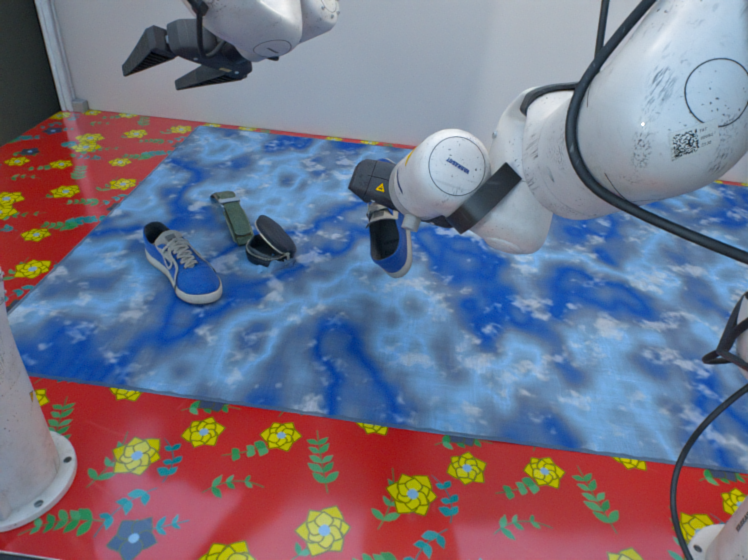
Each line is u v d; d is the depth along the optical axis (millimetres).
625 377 824
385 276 985
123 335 818
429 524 616
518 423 738
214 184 1214
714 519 647
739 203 1331
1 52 1777
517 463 690
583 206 381
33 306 854
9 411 531
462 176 524
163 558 566
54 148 1302
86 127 1412
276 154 1362
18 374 536
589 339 887
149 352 794
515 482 668
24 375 550
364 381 779
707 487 682
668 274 1056
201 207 1129
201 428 697
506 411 751
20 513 581
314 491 639
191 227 1067
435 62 1348
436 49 1331
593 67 320
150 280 927
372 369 799
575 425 743
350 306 910
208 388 748
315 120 1461
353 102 1423
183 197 1158
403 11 1292
